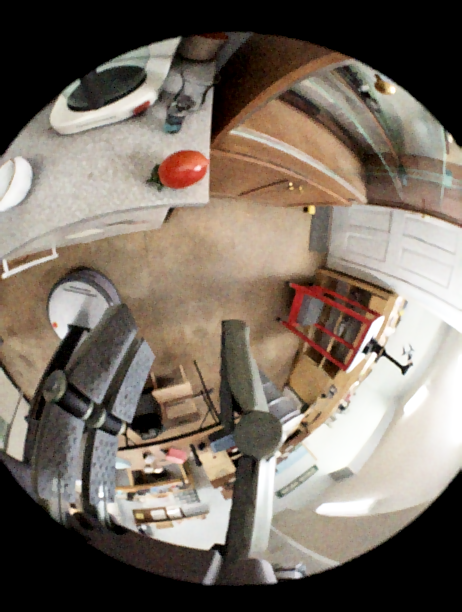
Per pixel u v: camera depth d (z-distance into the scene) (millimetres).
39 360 695
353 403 3118
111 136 96
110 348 56
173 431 1945
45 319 677
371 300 1209
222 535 770
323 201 786
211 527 923
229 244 1198
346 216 1405
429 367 1428
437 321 1663
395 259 1035
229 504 1405
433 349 1446
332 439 2395
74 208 126
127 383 65
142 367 80
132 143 121
